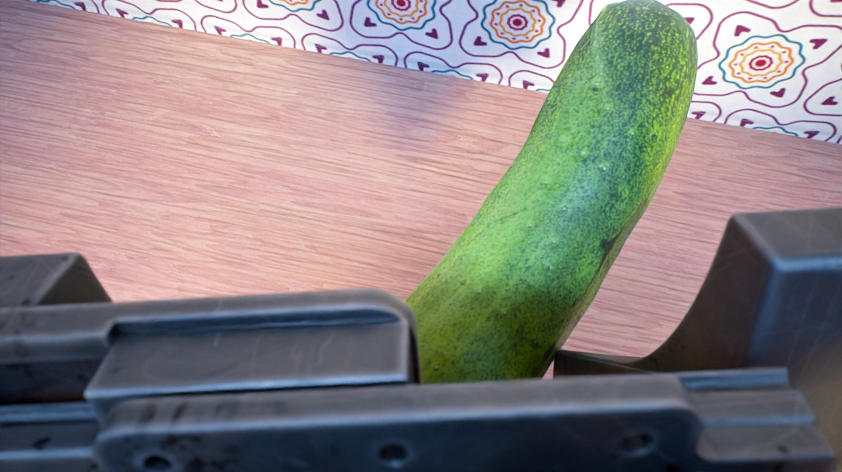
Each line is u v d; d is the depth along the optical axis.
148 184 0.376
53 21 0.436
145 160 0.384
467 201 0.377
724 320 0.077
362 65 0.425
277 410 0.053
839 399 0.076
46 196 0.371
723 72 0.375
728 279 0.075
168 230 0.362
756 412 0.057
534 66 0.401
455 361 0.162
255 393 0.055
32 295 0.070
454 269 0.175
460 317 0.165
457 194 0.379
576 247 0.169
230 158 0.387
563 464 0.054
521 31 0.379
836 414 0.078
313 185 0.379
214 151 0.389
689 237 0.370
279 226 0.366
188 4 0.416
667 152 0.177
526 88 0.419
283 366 0.059
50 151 0.386
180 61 0.422
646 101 0.170
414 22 0.390
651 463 0.054
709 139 0.404
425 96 0.414
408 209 0.373
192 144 0.391
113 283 0.346
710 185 0.387
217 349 0.061
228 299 0.065
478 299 0.166
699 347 0.085
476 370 0.161
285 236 0.363
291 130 0.398
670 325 0.343
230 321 0.063
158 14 0.430
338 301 0.063
